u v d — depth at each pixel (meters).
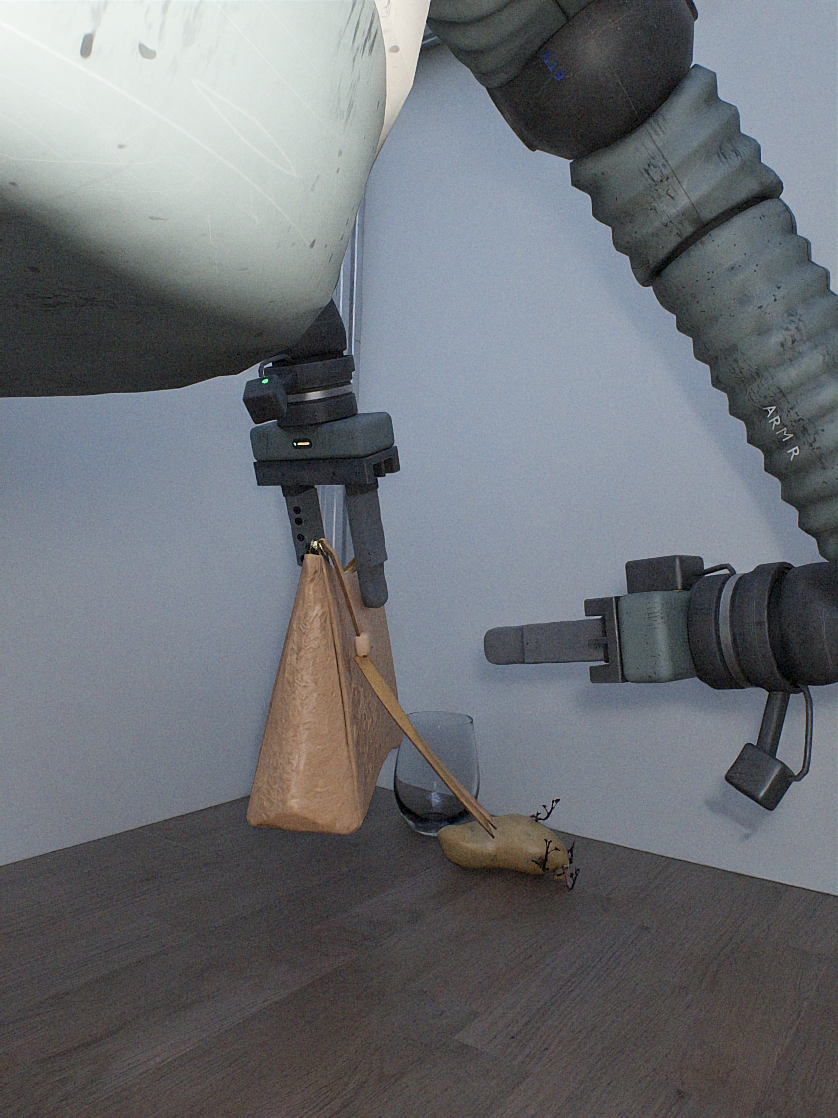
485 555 0.946
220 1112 0.425
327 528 1.034
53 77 0.059
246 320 0.111
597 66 0.337
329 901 0.695
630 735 0.843
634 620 0.438
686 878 0.764
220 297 0.101
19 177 0.066
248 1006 0.529
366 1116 0.427
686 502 0.810
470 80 0.959
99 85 0.062
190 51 0.067
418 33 0.105
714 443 0.794
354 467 0.623
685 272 0.376
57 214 0.073
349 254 1.032
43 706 0.768
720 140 0.353
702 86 0.349
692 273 0.374
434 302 0.989
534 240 0.910
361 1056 0.480
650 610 0.431
